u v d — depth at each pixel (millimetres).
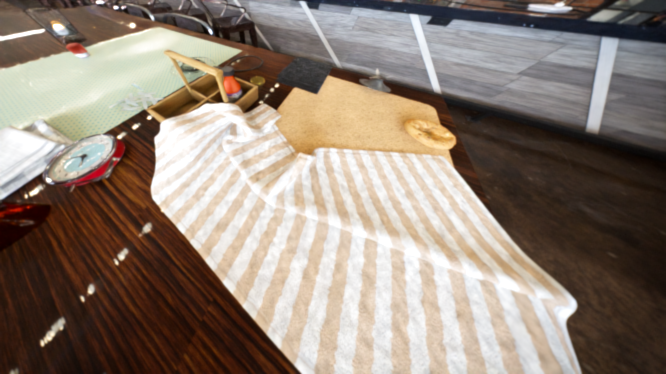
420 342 166
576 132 1096
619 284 677
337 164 310
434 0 1116
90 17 1073
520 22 858
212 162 311
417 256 211
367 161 316
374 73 1705
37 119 388
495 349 164
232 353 161
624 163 1106
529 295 192
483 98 1375
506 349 164
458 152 342
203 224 238
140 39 790
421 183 286
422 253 211
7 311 178
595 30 765
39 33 829
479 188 287
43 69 561
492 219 249
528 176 1024
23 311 178
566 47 979
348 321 175
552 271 703
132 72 558
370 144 350
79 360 157
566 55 1000
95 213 248
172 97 385
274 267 206
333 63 1869
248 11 1950
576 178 1020
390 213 248
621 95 1002
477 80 1310
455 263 204
